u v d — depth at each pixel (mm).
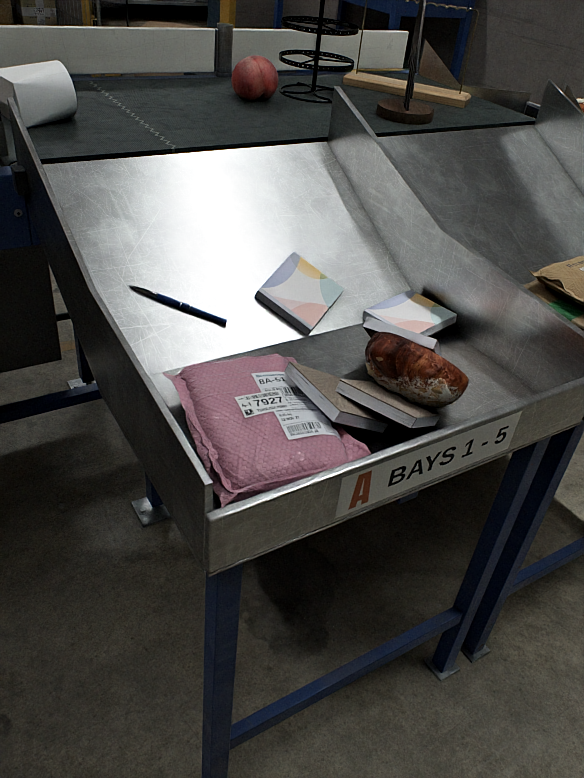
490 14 3343
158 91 1367
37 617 1262
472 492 1656
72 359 1941
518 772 1119
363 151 1135
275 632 1287
